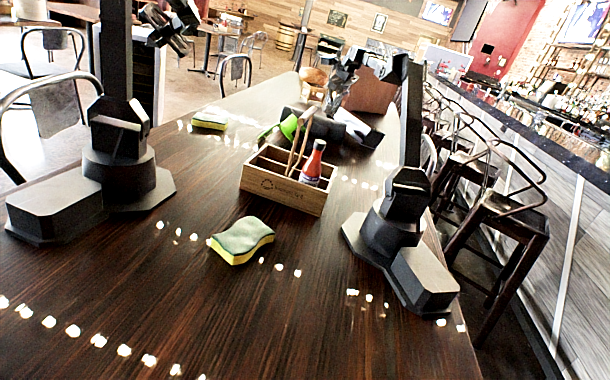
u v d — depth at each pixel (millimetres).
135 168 569
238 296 477
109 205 560
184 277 480
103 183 553
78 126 2622
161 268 483
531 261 1442
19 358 328
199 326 417
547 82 6464
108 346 364
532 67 7755
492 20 9457
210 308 446
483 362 1603
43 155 2140
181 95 4033
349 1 13250
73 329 370
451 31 13019
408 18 13112
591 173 1476
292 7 13762
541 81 7639
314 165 703
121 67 509
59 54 4206
